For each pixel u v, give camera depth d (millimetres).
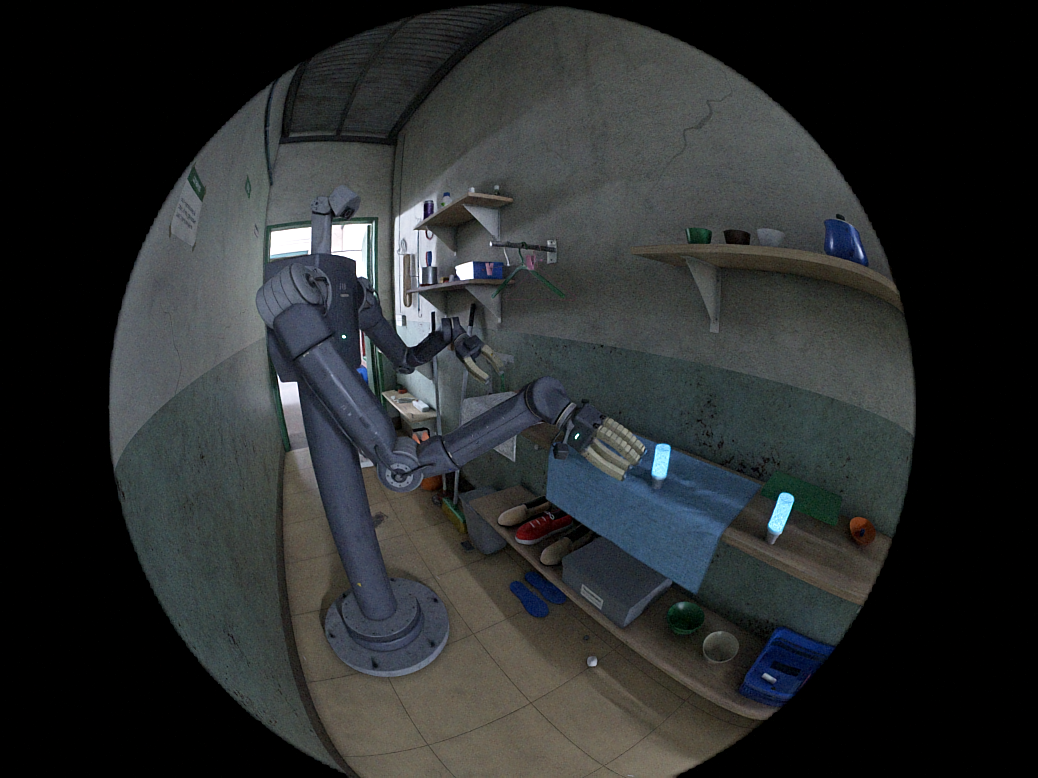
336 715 688
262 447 1710
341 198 684
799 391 559
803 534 450
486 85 1224
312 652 956
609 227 918
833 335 461
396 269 2786
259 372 1984
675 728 642
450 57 1284
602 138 829
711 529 530
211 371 884
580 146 910
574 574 938
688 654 659
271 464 1907
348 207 714
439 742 677
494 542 1675
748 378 668
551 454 904
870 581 218
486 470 1891
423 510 2055
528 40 869
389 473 689
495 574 1538
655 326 869
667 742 584
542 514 1357
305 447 2896
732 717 571
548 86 918
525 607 1321
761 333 618
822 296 464
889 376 330
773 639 556
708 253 522
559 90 885
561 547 1103
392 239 2808
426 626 1162
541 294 1247
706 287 658
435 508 2082
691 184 657
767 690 368
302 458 2670
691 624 738
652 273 837
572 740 691
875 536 310
